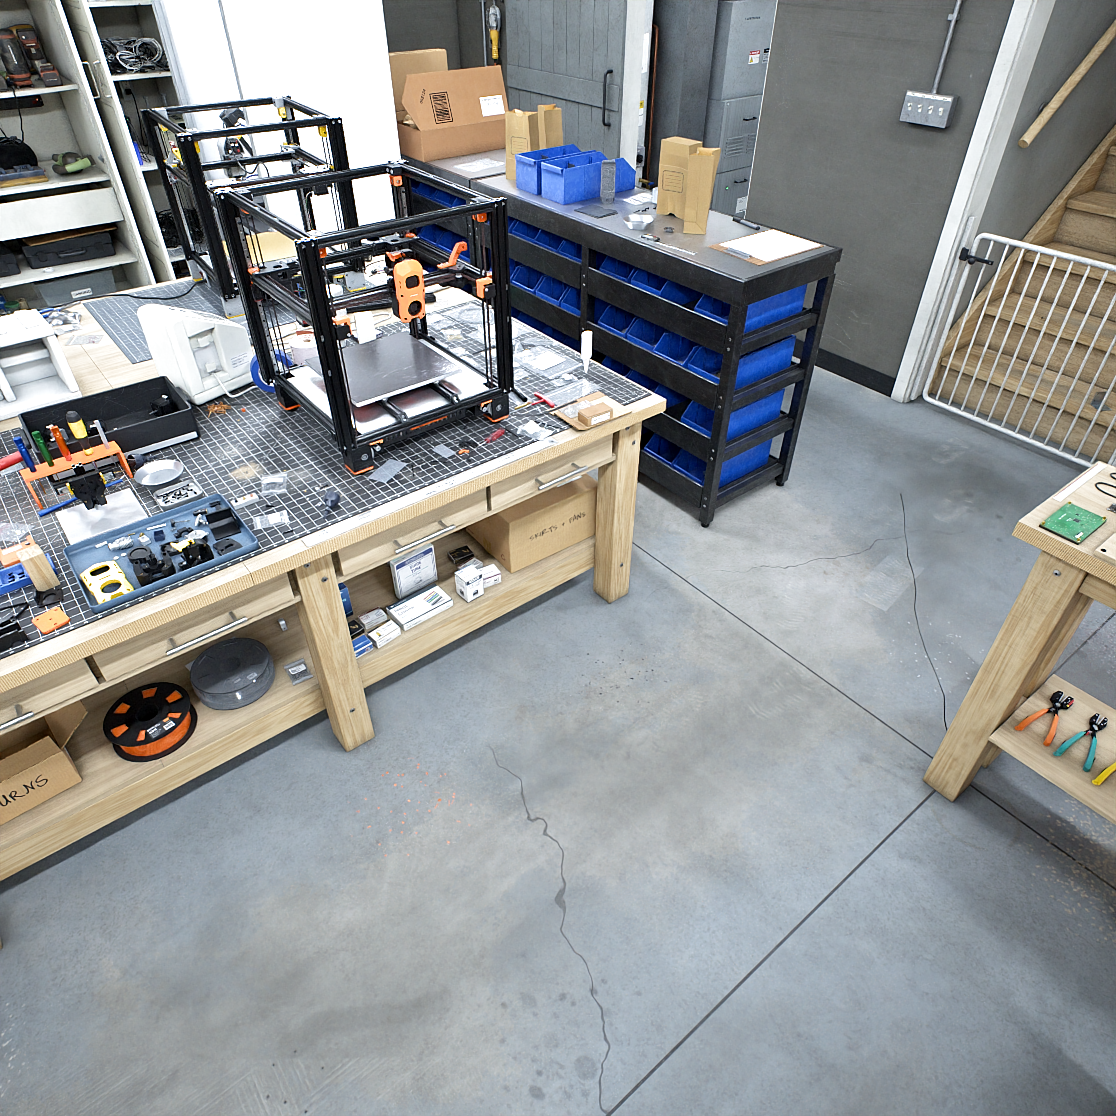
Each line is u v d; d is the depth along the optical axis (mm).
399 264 1731
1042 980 1704
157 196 4627
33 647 1440
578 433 2044
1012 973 1715
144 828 1984
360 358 2058
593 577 2743
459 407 1958
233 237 1833
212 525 1706
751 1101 1528
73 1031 1624
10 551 1622
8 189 3768
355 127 3248
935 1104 1526
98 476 1691
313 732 2218
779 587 2703
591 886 1865
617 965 1724
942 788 2050
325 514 1745
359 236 1570
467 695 2324
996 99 2929
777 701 2307
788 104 3603
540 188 3072
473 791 2067
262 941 1765
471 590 2306
